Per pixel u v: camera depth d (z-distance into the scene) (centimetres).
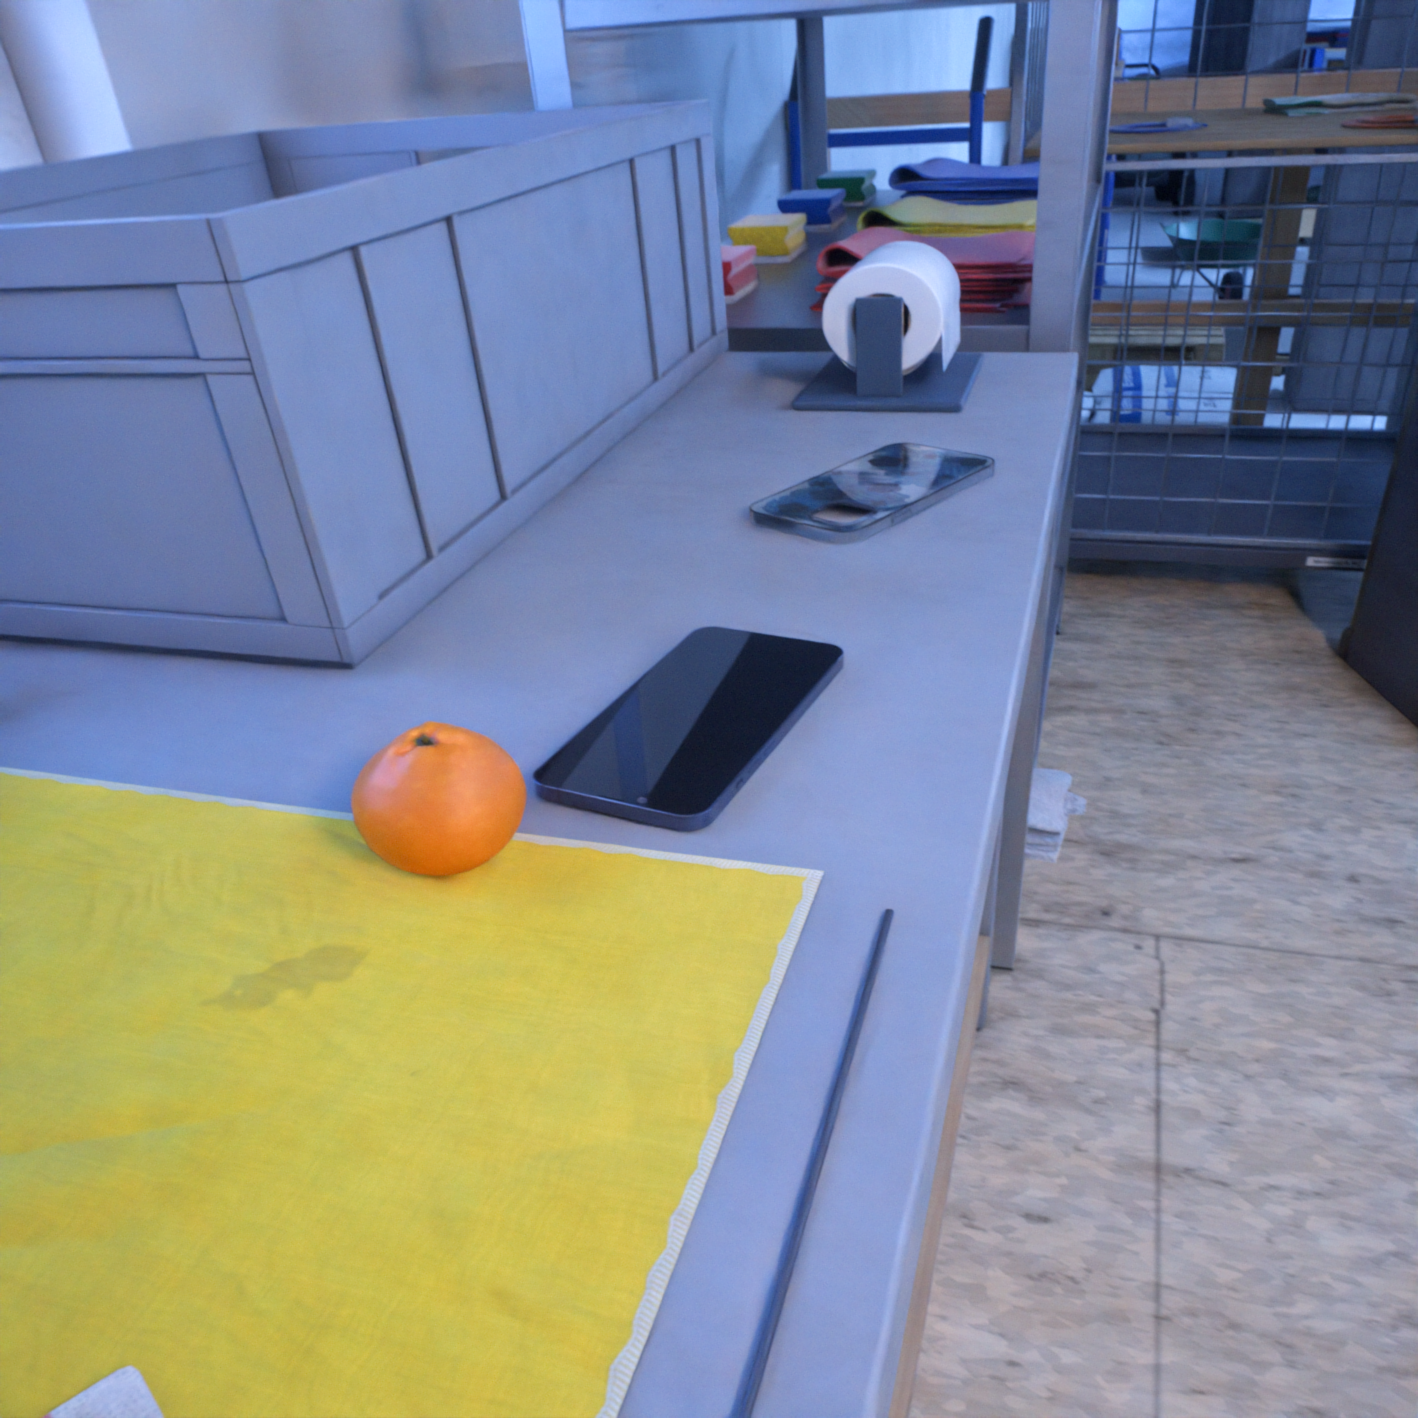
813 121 185.7
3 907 41.1
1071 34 87.9
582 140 70.0
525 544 67.7
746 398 91.0
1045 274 98.4
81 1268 28.3
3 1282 28.0
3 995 37.0
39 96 92.4
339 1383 25.4
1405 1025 134.1
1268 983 141.4
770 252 136.0
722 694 49.2
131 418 49.6
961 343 104.0
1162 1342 104.2
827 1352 25.4
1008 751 48.6
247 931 39.1
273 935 38.8
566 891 39.8
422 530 58.5
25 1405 25.3
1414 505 181.9
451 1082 32.7
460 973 36.6
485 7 140.8
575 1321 26.3
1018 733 125.7
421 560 58.9
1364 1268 108.8
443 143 97.1
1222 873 159.7
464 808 38.5
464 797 38.5
